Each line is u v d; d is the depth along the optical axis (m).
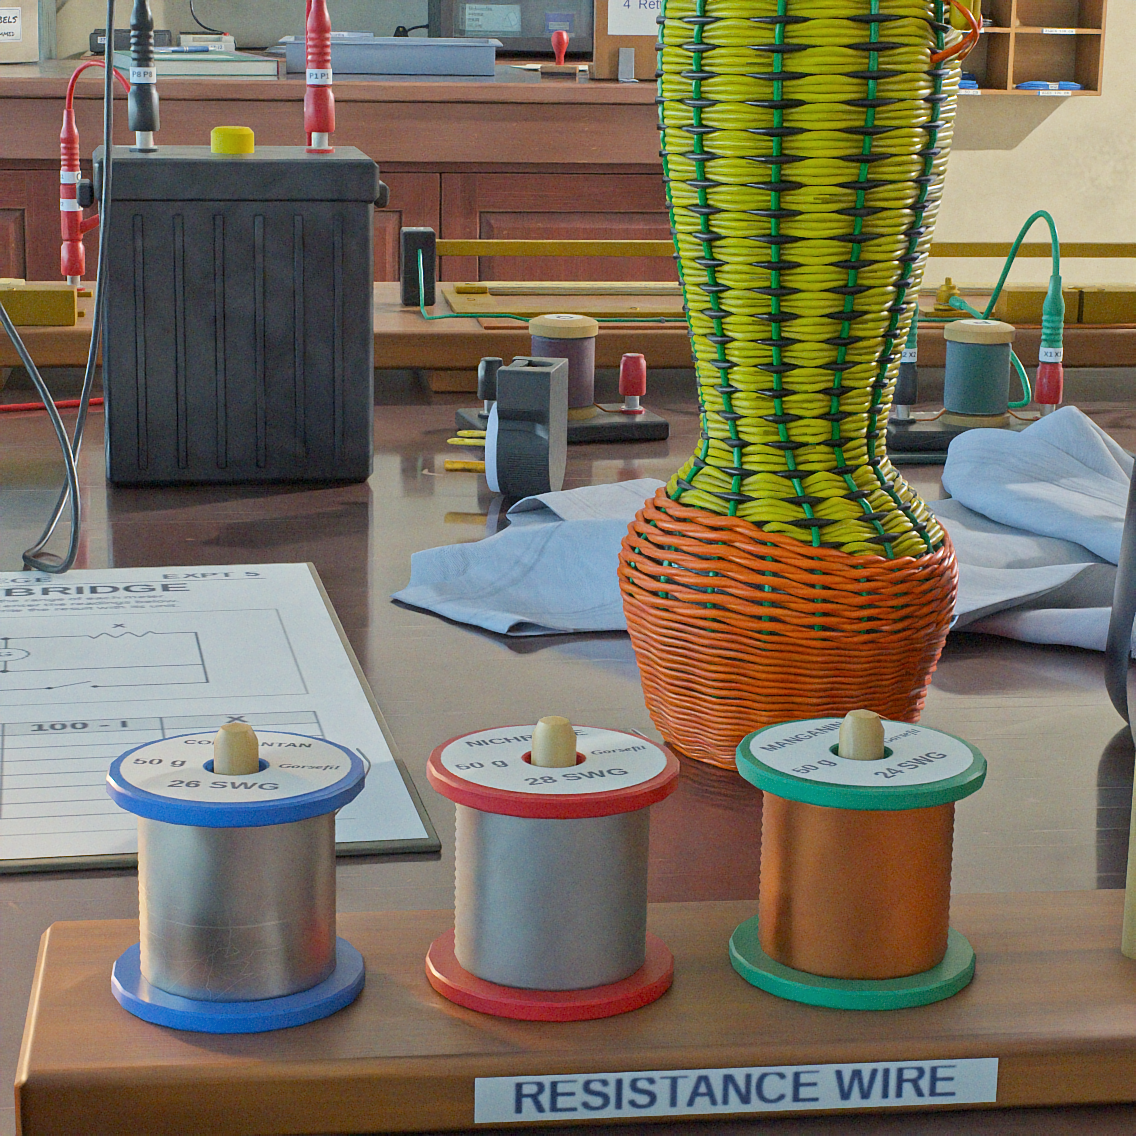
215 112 3.795
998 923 0.544
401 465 1.103
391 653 0.806
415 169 3.872
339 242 1.035
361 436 1.057
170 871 0.483
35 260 3.832
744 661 0.674
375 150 3.839
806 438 0.676
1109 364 1.327
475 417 1.170
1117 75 6.396
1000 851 0.636
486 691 0.767
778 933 0.509
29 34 4.163
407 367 1.280
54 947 0.522
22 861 0.610
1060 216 6.462
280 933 0.486
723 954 0.525
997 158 6.406
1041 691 0.777
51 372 1.329
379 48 4.033
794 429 0.676
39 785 0.664
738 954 0.514
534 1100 0.476
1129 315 1.341
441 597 0.865
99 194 1.014
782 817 0.504
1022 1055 0.487
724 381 0.680
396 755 0.696
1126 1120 0.489
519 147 3.865
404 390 1.293
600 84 3.857
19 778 0.670
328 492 1.045
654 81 3.965
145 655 0.789
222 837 0.478
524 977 0.494
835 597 0.665
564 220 3.922
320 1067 0.471
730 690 0.679
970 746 0.516
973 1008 0.500
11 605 0.846
